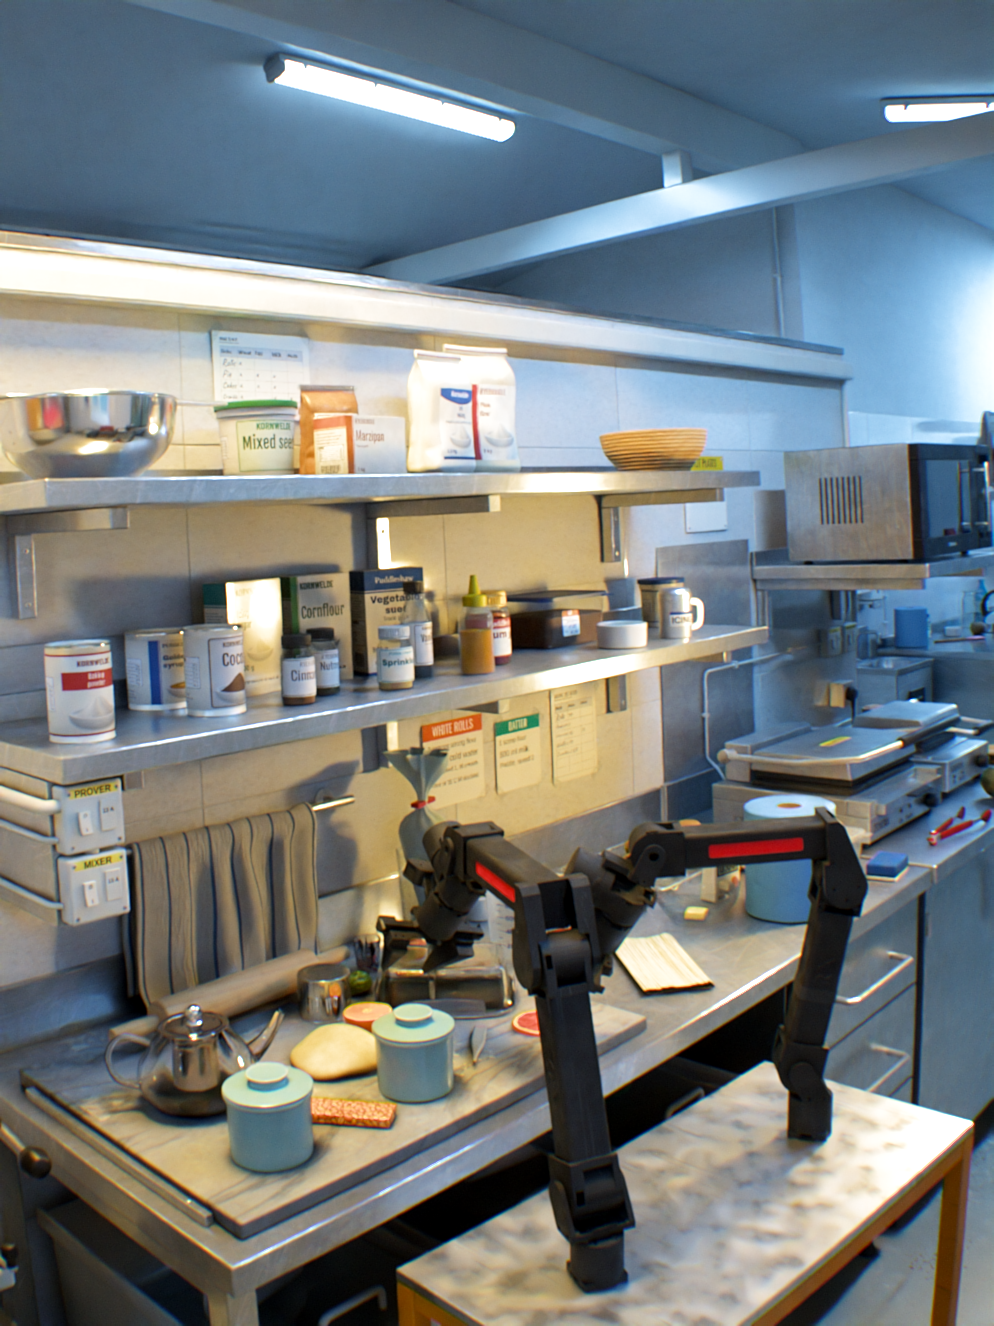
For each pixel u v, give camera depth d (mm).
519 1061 1576
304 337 2161
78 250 1857
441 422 2066
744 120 5259
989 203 6610
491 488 1977
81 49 3880
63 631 1827
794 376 3383
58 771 1448
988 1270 2210
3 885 1564
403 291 2333
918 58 3897
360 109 4683
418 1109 1453
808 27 3743
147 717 1740
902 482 2860
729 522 3109
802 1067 1472
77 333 1860
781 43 3982
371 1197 1283
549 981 1280
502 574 2502
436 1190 1348
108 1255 1562
